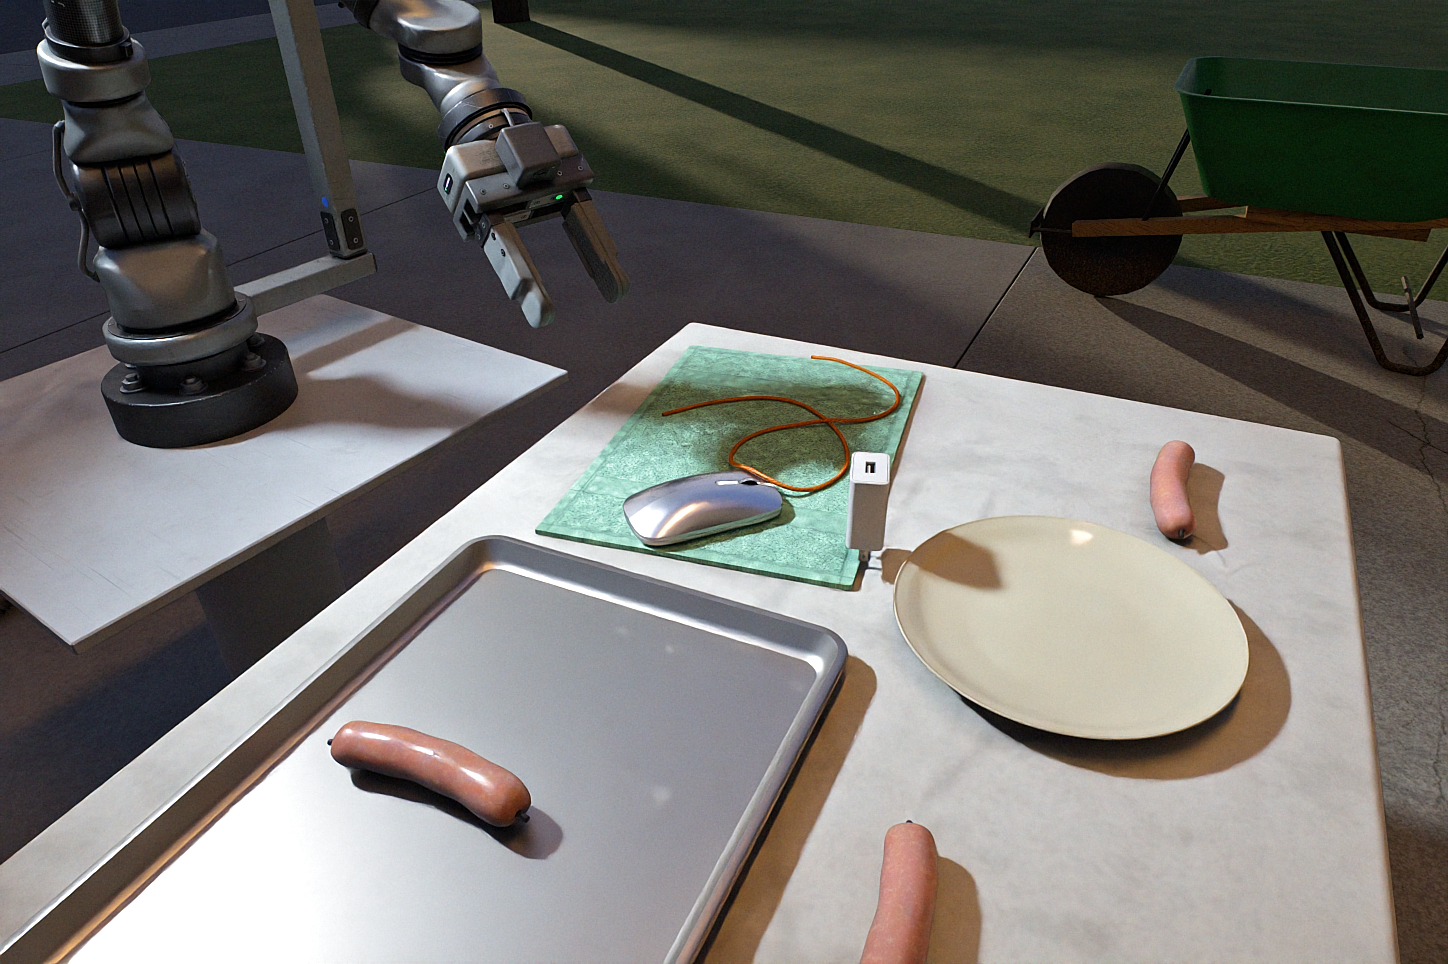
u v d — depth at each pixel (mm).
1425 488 1910
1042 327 2629
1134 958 398
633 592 599
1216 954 398
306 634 585
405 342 1072
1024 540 630
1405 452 2029
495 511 695
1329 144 2148
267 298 979
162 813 450
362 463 848
